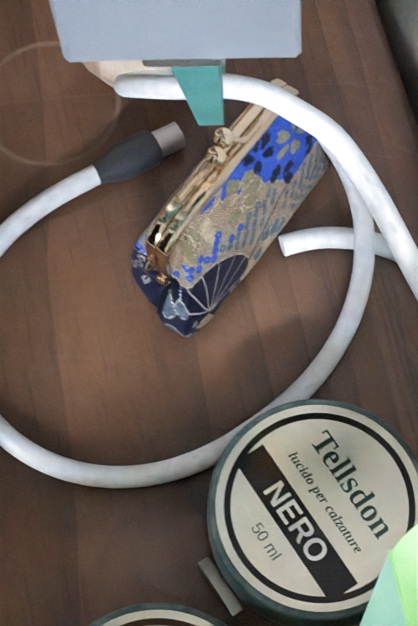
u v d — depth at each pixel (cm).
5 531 54.4
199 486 55.2
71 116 61.2
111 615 50.7
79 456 55.6
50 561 54.0
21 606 53.3
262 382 56.8
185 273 54.5
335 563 51.4
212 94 47.1
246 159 54.8
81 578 53.8
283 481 52.6
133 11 38.7
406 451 53.1
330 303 58.1
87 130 61.0
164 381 56.8
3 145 60.7
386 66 62.3
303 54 62.5
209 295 55.9
